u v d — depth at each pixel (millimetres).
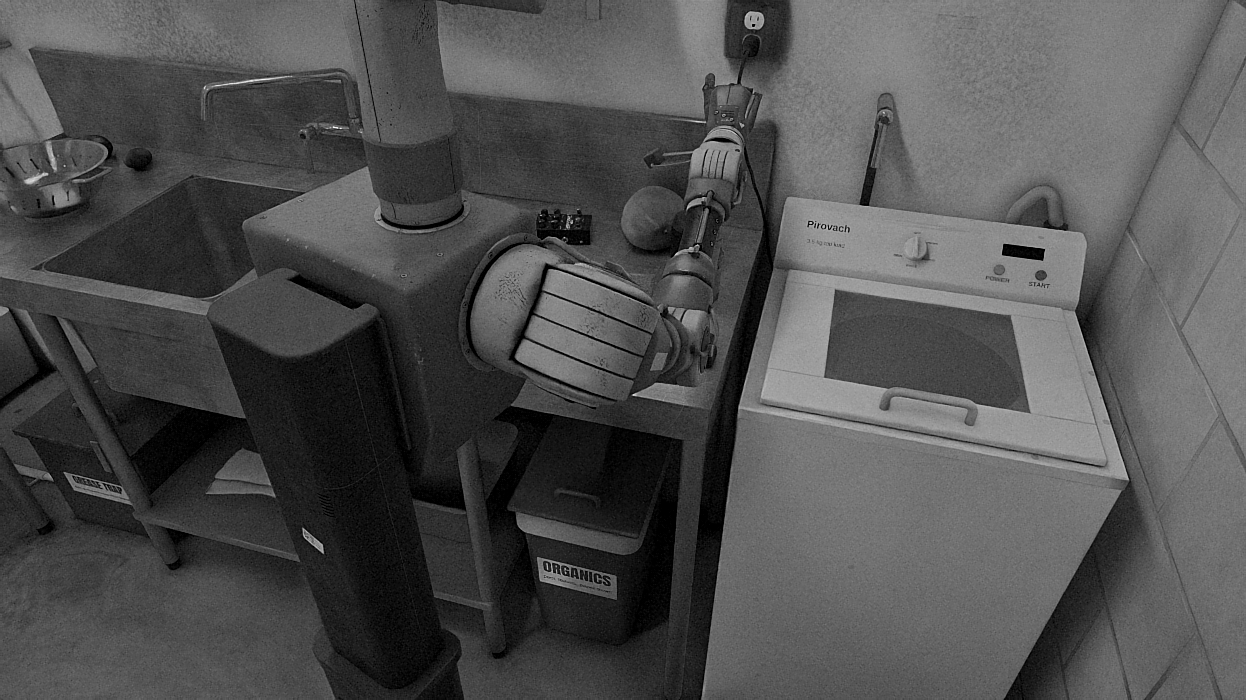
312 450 602
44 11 1843
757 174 1570
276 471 664
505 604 1959
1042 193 1421
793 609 1436
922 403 1177
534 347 614
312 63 1725
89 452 1920
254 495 1945
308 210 676
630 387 643
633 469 1701
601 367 606
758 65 1465
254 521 1879
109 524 2136
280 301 600
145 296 1430
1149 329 1285
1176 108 1319
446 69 1645
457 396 673
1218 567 977
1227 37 1197
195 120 1883
